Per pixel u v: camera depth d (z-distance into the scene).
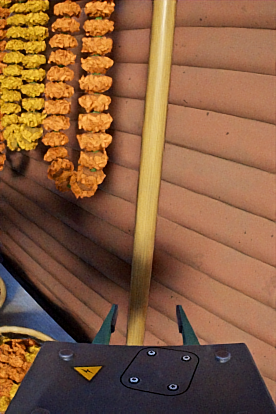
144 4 0.614
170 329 0.745
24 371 0.604
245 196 0.543
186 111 0.612
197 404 0.094
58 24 0.474
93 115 0.461
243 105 0.512
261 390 0.098
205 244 0.638
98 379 0.108
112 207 0.805
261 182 0.528
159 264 0.728
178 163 0.636
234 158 0.552
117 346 0.132
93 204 0.846
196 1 0.527
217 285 0.636
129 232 0.770
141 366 0.117
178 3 0.553
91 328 0.989
